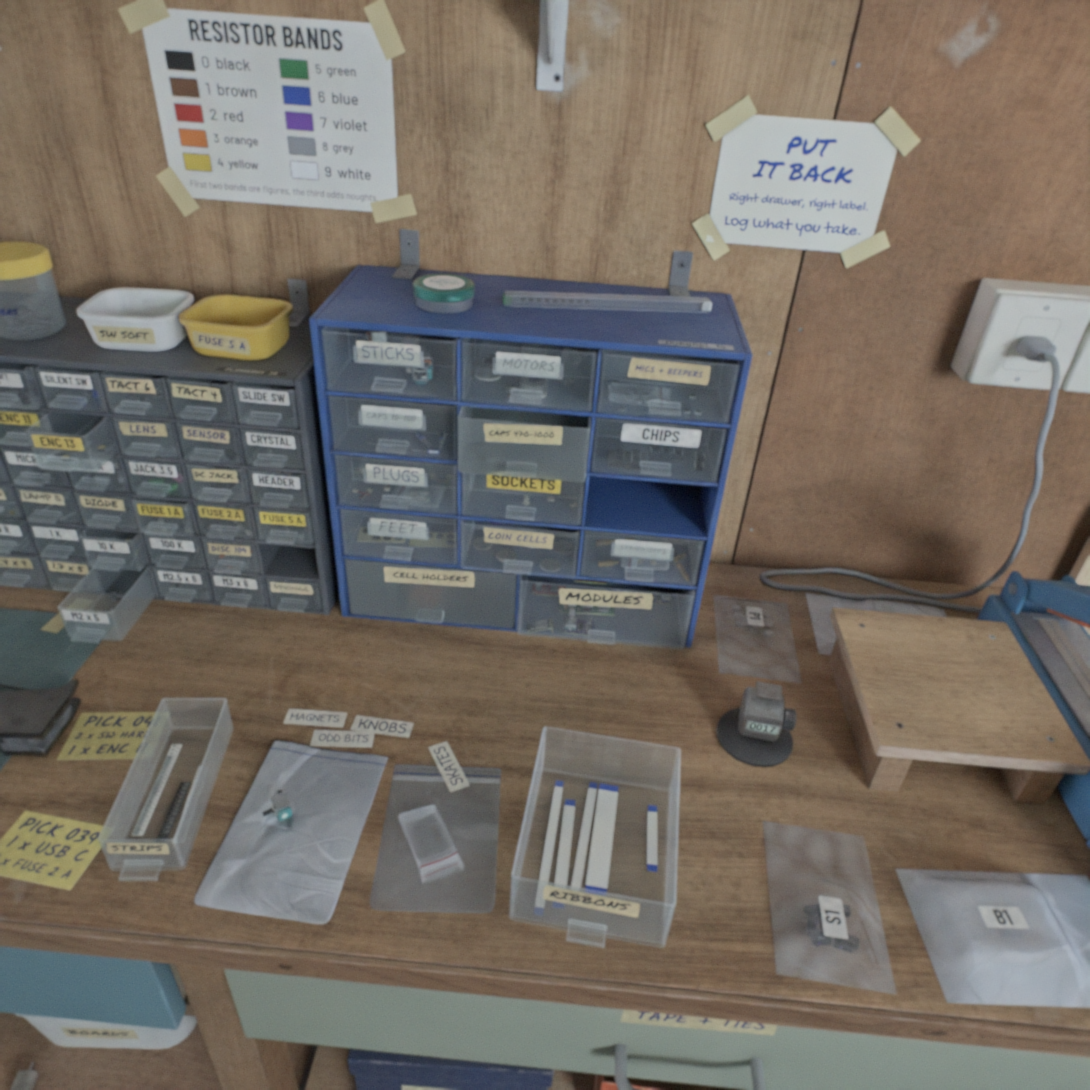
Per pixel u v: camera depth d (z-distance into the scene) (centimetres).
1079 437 83.9
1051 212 72.2
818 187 72.2
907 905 60.8
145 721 71.1
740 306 78.8
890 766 67.7
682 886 61.0
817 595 91.3
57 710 67.3
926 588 93.6
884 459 86.9
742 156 71.3
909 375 81.5
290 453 76.9
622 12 66.1
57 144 74.9
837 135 69.9
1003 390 81.7
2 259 68.9
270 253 79.1
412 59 69.0
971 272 75.5
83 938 55.7
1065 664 74.8
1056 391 69.6
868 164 70.9
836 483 88.9
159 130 73.6
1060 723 68.5
